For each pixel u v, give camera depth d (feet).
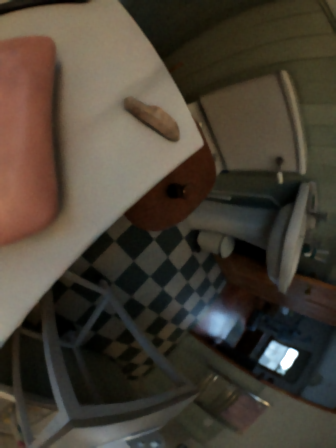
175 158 0.354
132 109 0.252
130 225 3.203
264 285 4.231
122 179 0.289
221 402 2.704
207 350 4.556
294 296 3.412
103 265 2.973
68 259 0.250
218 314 6.743
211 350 4.527
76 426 0.230
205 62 1.772
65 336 2.558
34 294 0.211
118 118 0.256
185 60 1.913
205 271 5.162
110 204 0.284
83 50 0.167
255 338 11.781
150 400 0.653
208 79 2.010
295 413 1.387
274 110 1.343
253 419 1.803
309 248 2.618
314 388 4.271
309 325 10.453
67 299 2.565
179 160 0.363
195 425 2.365
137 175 0.306
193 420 2.551
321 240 2.356
